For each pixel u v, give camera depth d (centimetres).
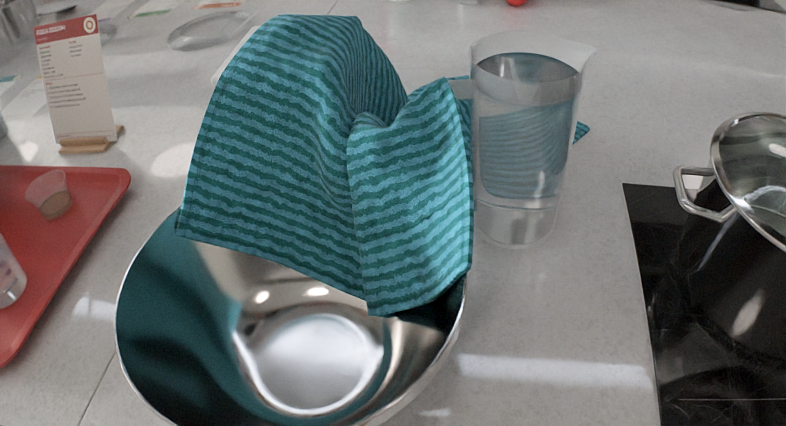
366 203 45.0
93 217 64.7
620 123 71.4
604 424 40.3
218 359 46.0
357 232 46.3
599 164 65.0
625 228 56.5
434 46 92.6
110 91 93.6
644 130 69.9
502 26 97.7
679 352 43.9
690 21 98.6
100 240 61.9
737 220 38.8
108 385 46.3
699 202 46.2
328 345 48.6
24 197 70.0
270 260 51.0
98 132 77.5
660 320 46.7
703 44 90.2
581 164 65.2
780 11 104.8
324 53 46.4
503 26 97.7
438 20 101.5
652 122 71.2
